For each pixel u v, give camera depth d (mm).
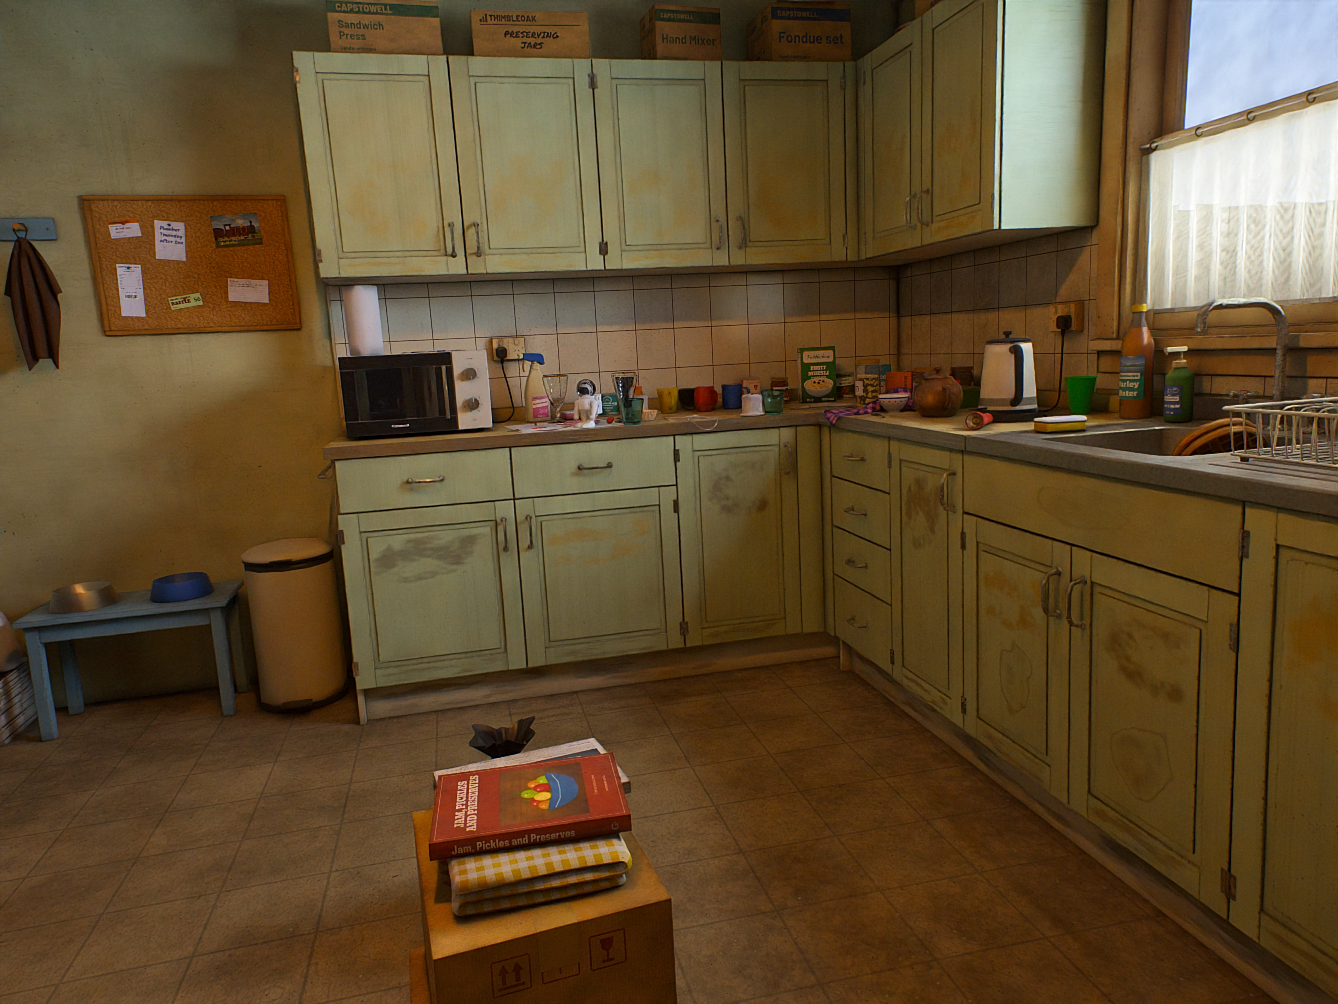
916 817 2276
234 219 3240
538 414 3424
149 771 2781
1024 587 2136
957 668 2458
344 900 2062
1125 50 2508
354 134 3004
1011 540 2166
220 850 2307
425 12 3043
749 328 3723
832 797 2391
